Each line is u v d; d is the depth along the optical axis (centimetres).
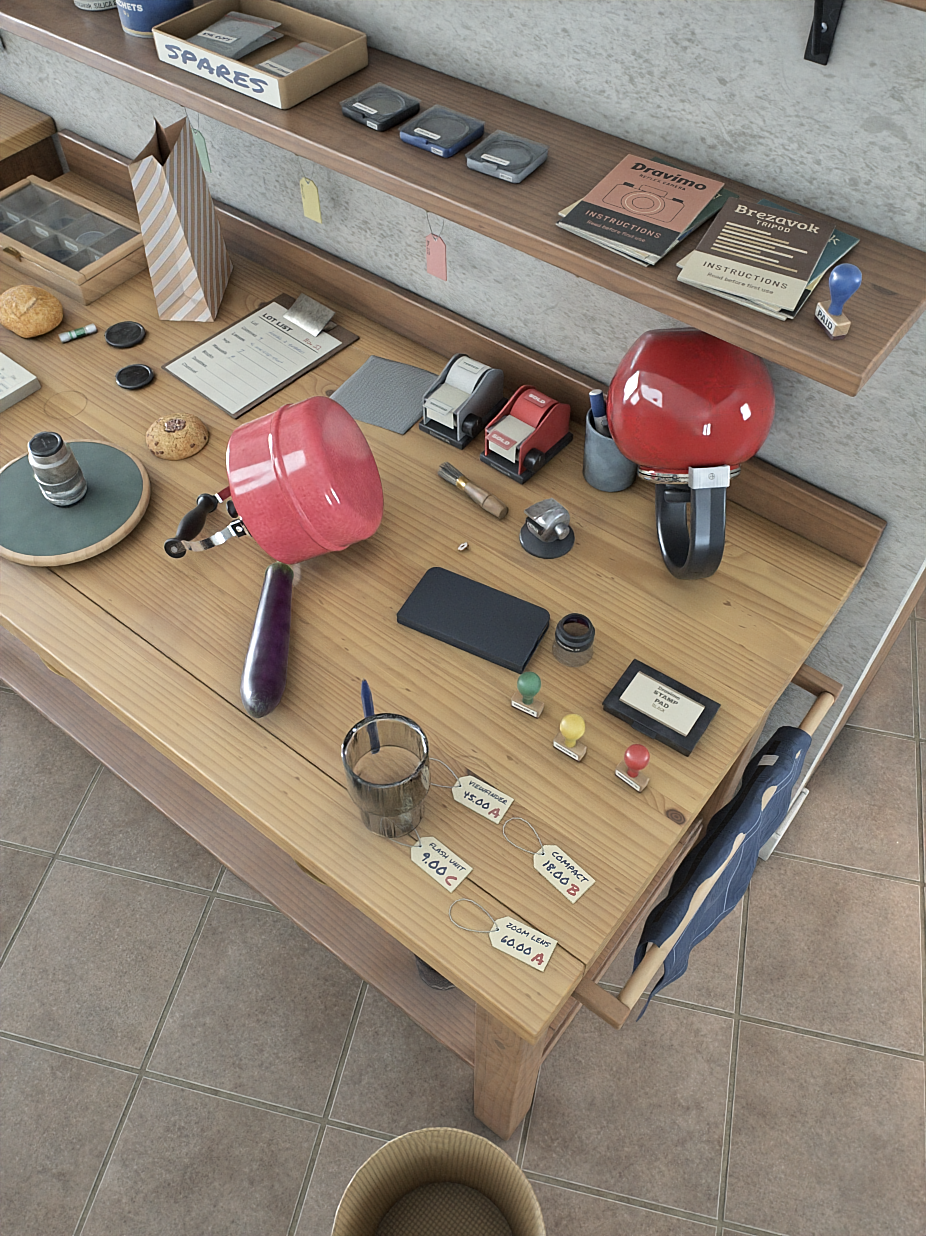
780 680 111.4
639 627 115.8
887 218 94.3
